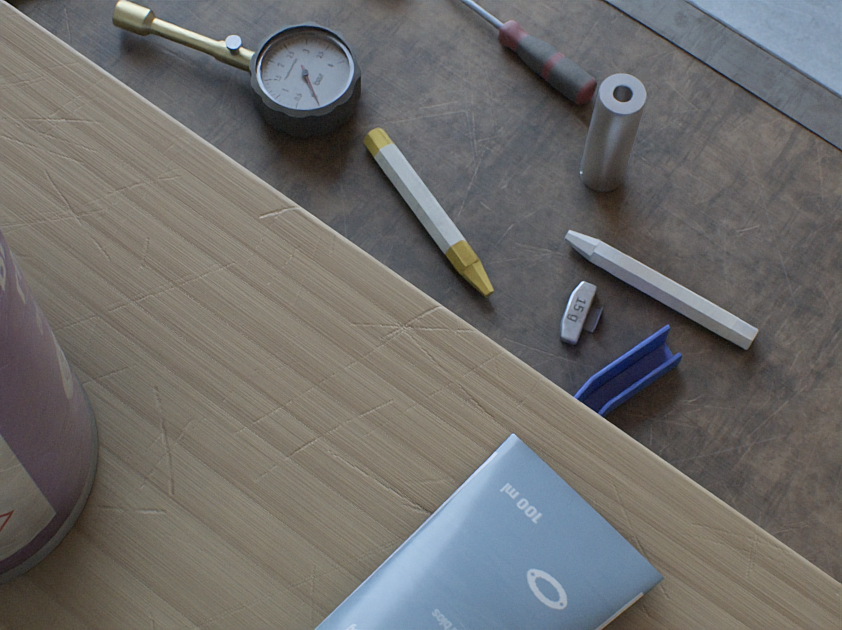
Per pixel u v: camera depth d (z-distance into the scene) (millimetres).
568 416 367
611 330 831
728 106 888
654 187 866
